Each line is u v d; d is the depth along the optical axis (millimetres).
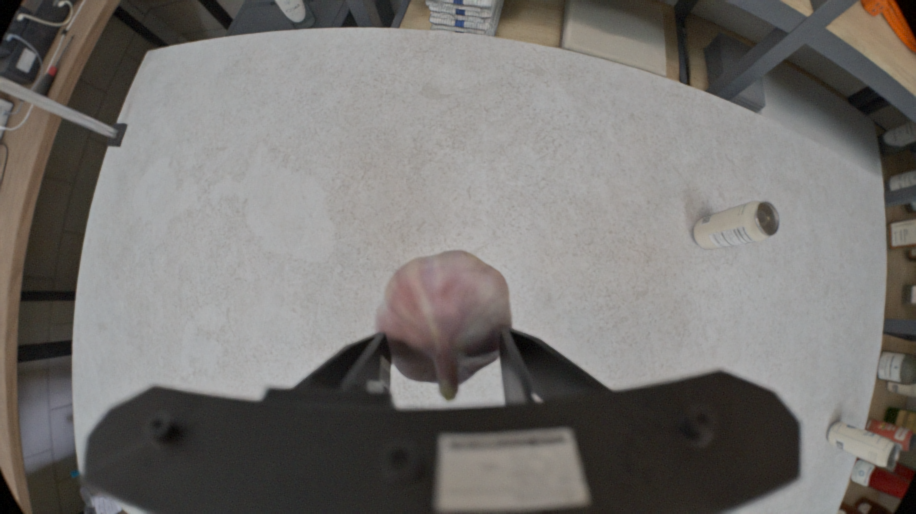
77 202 895
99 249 480
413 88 463
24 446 630
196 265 458
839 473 349
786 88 609
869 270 385
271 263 449
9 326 383
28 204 412
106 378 452
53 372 818
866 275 385
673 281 415
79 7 457
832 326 384
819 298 392
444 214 441
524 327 422
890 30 232
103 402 448
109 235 480
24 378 677
